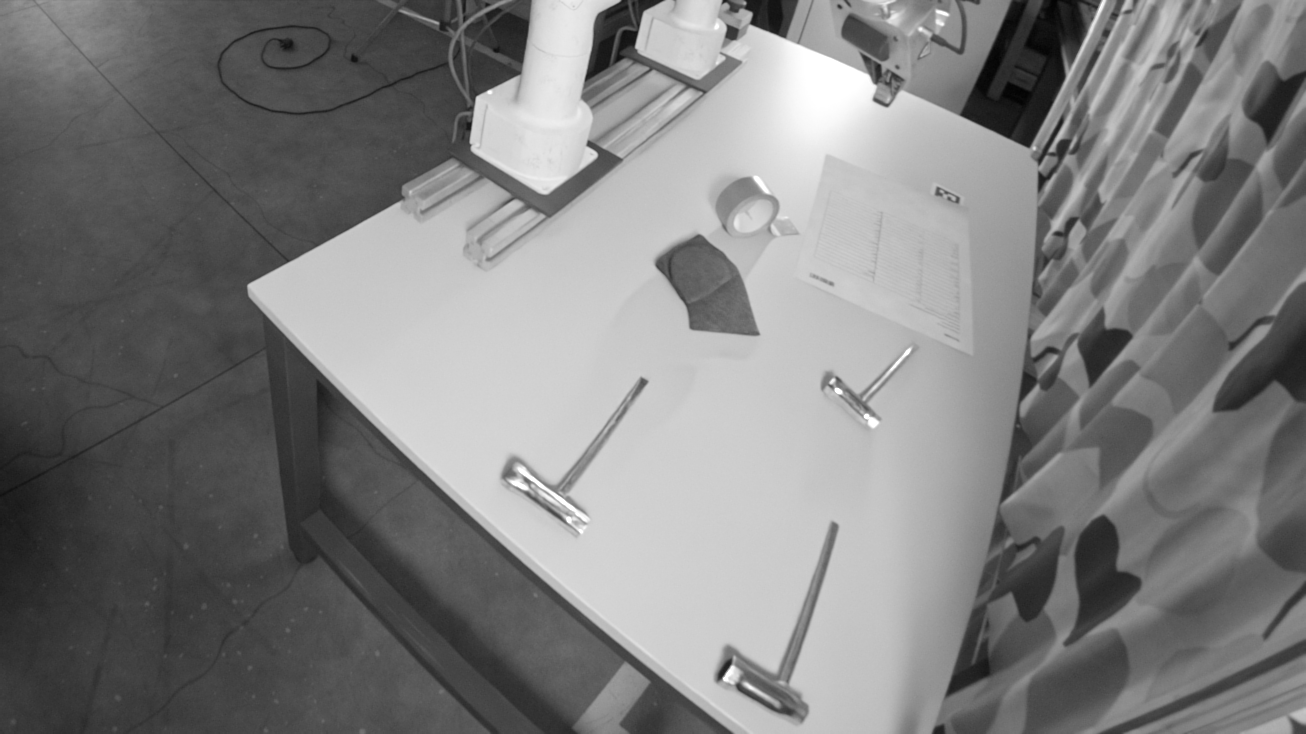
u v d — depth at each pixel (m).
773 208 0.811
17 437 1.286
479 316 0.721
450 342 0.688
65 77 2.624
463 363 0.665
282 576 1.095
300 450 0.887
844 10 0.606
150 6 3.242
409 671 0.949
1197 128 0.442
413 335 0.695
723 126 1.076
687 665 0.395
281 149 2.294
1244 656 0.135
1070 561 0.323
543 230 0.847
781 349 0.671
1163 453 0.286
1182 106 0.505
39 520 1.130
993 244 0.807
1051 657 0.272
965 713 0.301
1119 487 0.318
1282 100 0.310
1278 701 0.101
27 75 2.621
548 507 0.509
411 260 0.793
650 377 0.647
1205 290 0.338
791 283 0.761
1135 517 0.282
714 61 1.143
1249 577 0.161
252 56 2.849
